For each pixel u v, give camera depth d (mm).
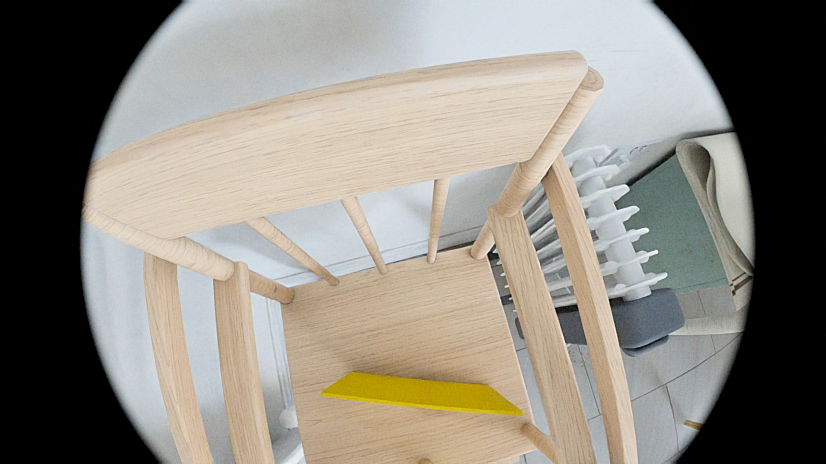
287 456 542
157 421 385
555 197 274
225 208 193
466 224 926
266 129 136
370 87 136
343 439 406
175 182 152
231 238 570
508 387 428
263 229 242
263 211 211
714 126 657
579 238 255
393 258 1023
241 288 303
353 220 267
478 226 983
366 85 136
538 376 286
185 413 227
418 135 170
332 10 223
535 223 703
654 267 899
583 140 574
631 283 460
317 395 422
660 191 809
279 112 133
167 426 403
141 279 446
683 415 917
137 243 194
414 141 175
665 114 542
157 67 211
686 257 767
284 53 247
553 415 272
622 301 489
